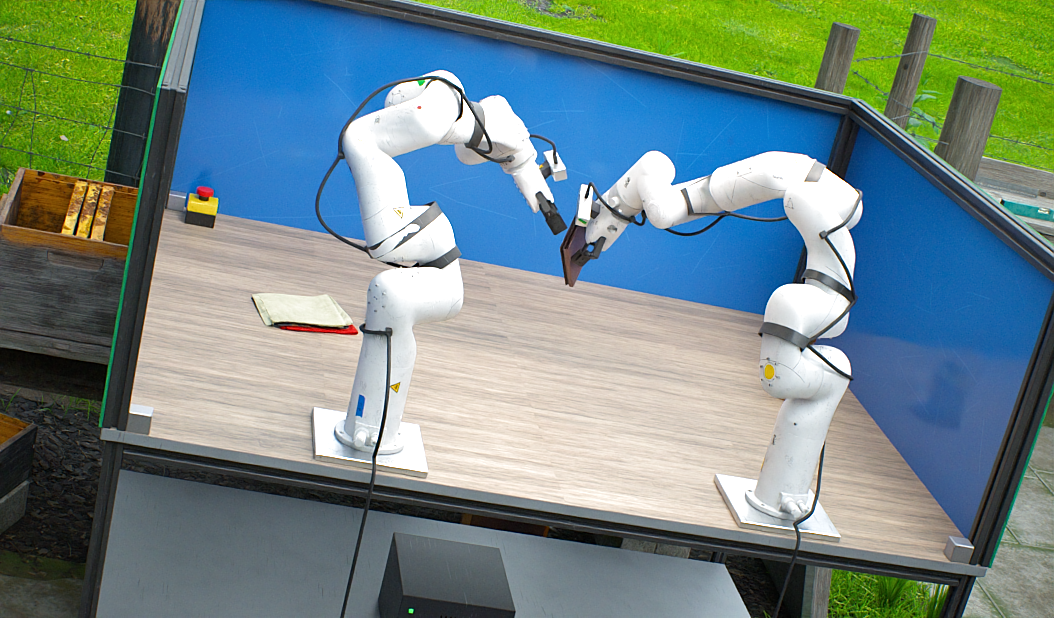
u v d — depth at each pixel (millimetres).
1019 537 5880
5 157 7069
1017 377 3233
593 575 4343
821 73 6399
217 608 3752
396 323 2945
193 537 4026
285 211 4138
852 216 3113
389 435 3030
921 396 3627
